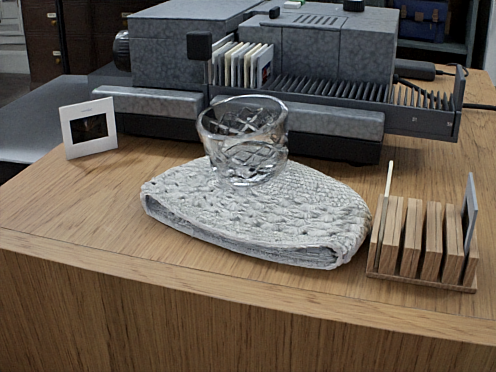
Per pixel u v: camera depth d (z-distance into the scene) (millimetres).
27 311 377
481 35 2446
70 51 3000
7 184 435
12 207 401
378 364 296
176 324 330
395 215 338
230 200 365
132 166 462
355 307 299
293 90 479
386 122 442
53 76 3118
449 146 499
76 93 2501
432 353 281
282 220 347
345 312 296
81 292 345
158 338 342
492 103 617
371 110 441
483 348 269
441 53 2802
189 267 335
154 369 360
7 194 419
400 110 433
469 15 2307
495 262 333
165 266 335
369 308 298
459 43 2419
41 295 361
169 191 385
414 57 2862
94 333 362
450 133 428
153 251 350
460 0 2635
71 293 349
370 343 291
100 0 2792
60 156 483
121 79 1779
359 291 312
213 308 314
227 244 352
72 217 388
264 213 353
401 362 291
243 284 319
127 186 430
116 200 410
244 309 307
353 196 372
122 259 342
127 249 352
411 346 283
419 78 691
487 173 448
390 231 321
